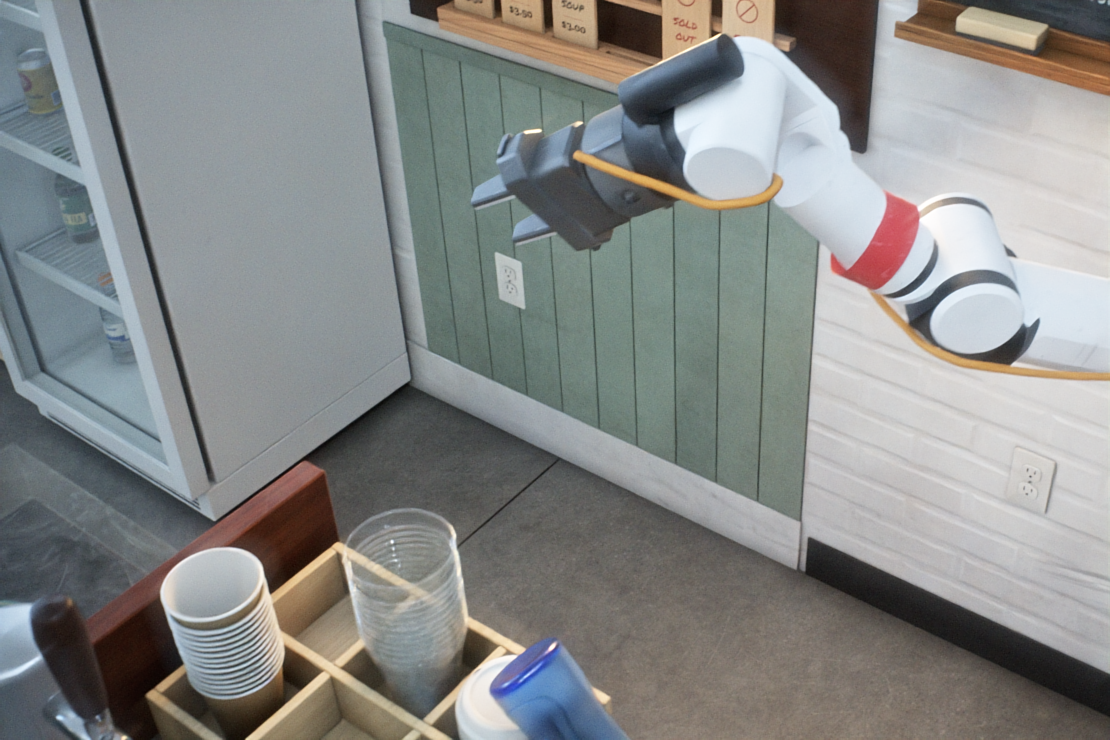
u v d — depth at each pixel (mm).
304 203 2613
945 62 1924
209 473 2664
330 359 2825
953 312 1102
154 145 2269
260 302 2601
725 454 2608
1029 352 1174
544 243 2602
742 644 2502
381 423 2997
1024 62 1760
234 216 2473
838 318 2279
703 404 2572
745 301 2375
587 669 2447
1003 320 1113
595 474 2875
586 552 2687
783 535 2626
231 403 2624
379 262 2854
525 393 2876
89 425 2733
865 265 1102
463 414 3028
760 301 2355
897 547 2473
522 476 2865
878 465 2397
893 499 2418
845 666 2463
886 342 2245
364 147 2701
